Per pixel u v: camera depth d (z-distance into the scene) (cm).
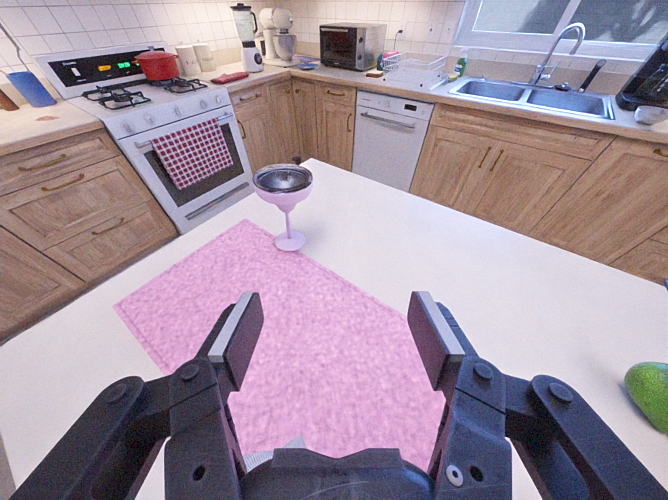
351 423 32.3
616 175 118.9
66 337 41.1
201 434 5.2
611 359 38.2
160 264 52.2
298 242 55.5
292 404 33.8
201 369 7.2
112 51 144.3
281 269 50.5
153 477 29.1
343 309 44.0
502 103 128.2
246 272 50.0
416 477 5.0
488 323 42.5
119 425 5.9
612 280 48.7
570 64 142.2
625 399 34.4
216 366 7.8
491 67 162.8
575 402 6.2
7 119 115.0
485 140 143.0
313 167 81.4
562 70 144.8
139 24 153.5
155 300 45.5
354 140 201.8
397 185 201.8
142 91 149.4
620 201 123.9
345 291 46.7
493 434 5.2
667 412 29.5
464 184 166.8
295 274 49.6
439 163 168.3
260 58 176.0
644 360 38.0
